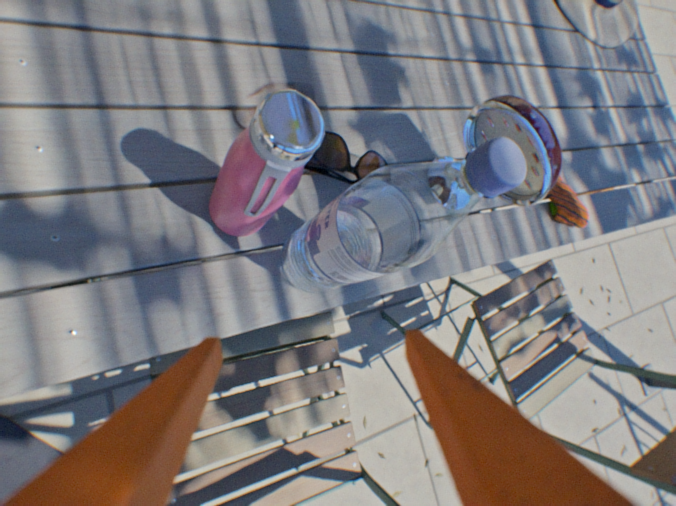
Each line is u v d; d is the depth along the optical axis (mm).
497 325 995
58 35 421
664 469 717
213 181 474
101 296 387
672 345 2112
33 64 405
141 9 467
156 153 439
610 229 793
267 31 537
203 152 462
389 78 618
